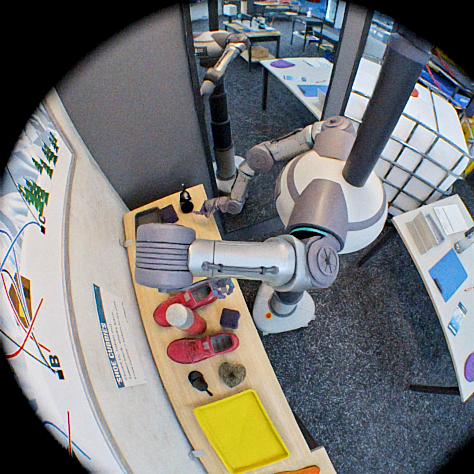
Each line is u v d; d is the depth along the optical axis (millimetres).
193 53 539
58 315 370
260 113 903
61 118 484
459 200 1471
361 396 1668
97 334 527
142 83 576
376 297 1954
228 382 771
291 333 1842
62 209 486
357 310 1914
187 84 664
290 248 381
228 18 444
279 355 1782
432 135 1185
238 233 1864
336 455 1478
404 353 1788
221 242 346
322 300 1936
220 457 662
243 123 926
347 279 2001
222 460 657
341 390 1689
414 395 1649
